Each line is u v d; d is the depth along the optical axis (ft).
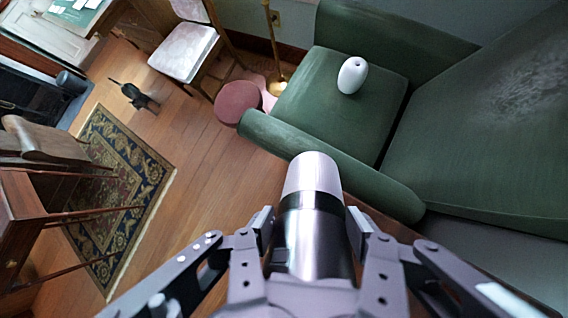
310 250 0.294
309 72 2.278
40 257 4.657
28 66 4.657
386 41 1.833
